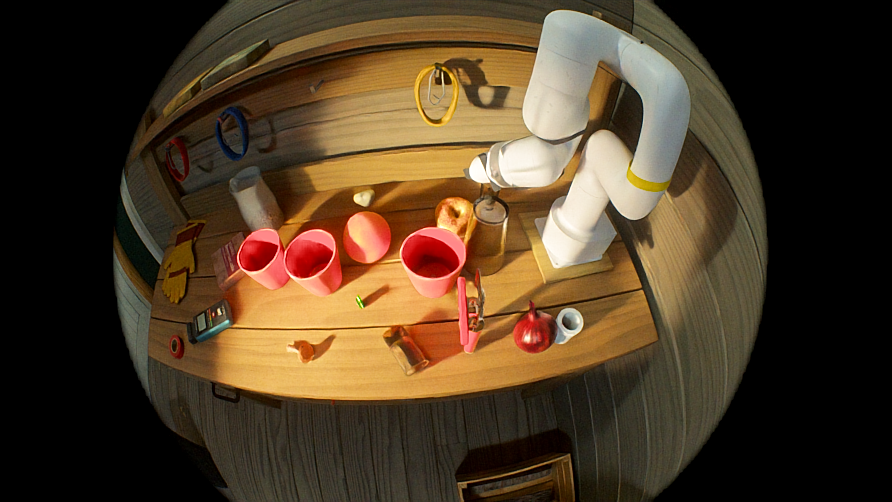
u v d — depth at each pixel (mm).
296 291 571
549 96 315
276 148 648
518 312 560
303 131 627
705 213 379
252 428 1050
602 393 791
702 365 361
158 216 697
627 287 574
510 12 433
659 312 551
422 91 593
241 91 442
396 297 569
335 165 671
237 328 527
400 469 1025
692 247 432
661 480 313
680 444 331
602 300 559
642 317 531
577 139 412
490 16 444
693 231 425
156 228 741
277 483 881
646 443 486
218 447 909
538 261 603
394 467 1029
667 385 476
